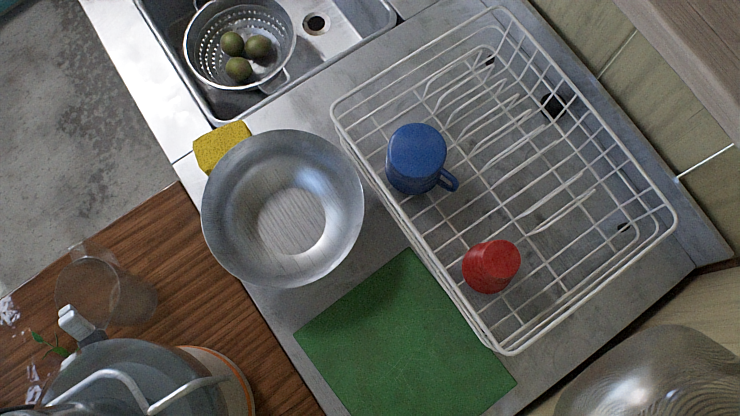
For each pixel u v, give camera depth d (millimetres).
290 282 744
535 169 839
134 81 889
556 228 815
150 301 796
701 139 669
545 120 860
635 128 759
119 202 1771
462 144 851
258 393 761
